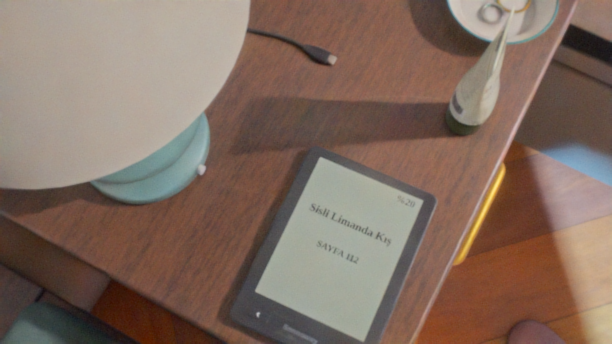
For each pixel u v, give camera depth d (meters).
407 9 0.630
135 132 0.336
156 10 0.295
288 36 0.622
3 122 0.298
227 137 0.590
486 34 0.616
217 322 0.538
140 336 1.073
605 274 1.097
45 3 0.254
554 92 0.946
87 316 0.684
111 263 0.554
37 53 0.270
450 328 1.072
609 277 1.096
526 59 0.612
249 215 0.567
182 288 0.547
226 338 0.534
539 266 1.103
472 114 0.540
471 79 0.514
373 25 0.625
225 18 0.350
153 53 0.308
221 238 0.560
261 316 0.530
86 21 0.270
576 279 1.095
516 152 1.169
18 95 0.285
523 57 0.612
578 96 0.925
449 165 0.579
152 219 0.566
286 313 0.531
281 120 0.595
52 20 0.261
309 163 0.572
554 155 1.098
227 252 0.556
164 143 0.356
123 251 0.558
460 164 0.579
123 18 0.282
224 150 0.586
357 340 0.524
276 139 0.589
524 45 0.616
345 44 0.619
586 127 0.981
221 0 0.342
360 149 0.585
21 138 0.310
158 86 0.324
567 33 0.862
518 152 1.169
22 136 0.309
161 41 0.308
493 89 0.513
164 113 0.340
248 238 0.560
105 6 0.272
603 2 0.759
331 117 0.595
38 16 0.256
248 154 0.585
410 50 0.616
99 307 1.089
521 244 1.115
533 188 1.147
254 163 0.582
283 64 0.613
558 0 0.606
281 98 0.602
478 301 1.085
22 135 0.308
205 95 0.358
